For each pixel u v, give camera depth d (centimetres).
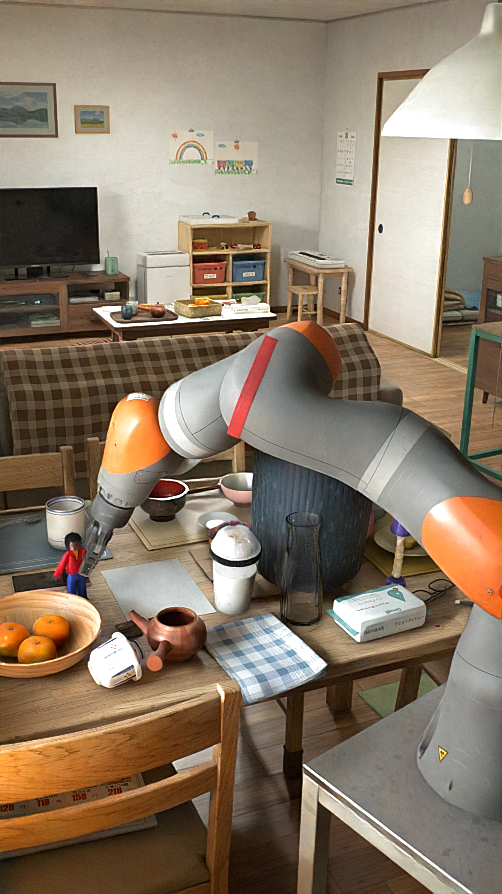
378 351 667.0
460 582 113.8
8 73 647.2
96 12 656.7
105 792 161.6
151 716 125.9
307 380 122.7
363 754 134.3
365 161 698.4
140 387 324.6
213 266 725.0
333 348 129.0
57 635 154.5
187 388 139.1
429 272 640.0
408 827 120.2
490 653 122.1
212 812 142.2
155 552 193.8
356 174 713.6
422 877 116.4
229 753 135.6
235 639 160.7
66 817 126.2
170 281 710.5
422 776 129.8
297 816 218.5
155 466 156.3
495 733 120.5
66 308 670.7
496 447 473.0
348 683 255.3
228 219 715.5
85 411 317.5
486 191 837.6
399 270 676.5
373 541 199.7
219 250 726.6
